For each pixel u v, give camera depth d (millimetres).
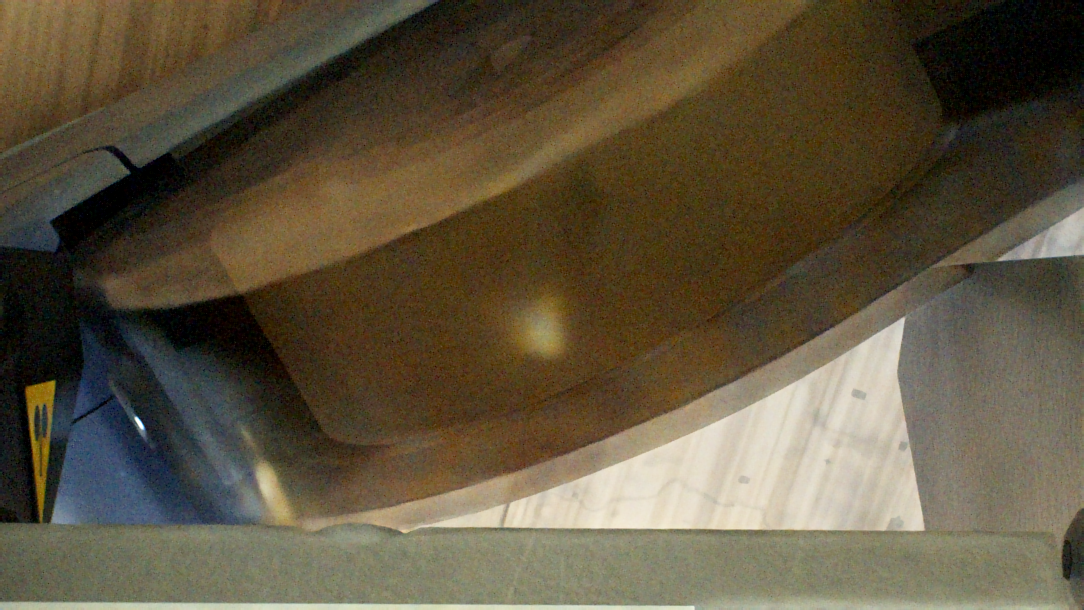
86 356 214
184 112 216
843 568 93
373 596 90
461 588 91
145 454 217
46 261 185
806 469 284
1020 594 92
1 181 231
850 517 285
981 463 171
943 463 185
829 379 278
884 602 92
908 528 284
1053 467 149
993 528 166
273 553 91
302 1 271
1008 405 162
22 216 211
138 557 91
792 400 280
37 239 212
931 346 191
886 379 277
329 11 227
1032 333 155
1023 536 95
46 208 212
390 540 92
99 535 92
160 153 215
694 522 290
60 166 219
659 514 290
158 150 215
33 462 179
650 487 289
